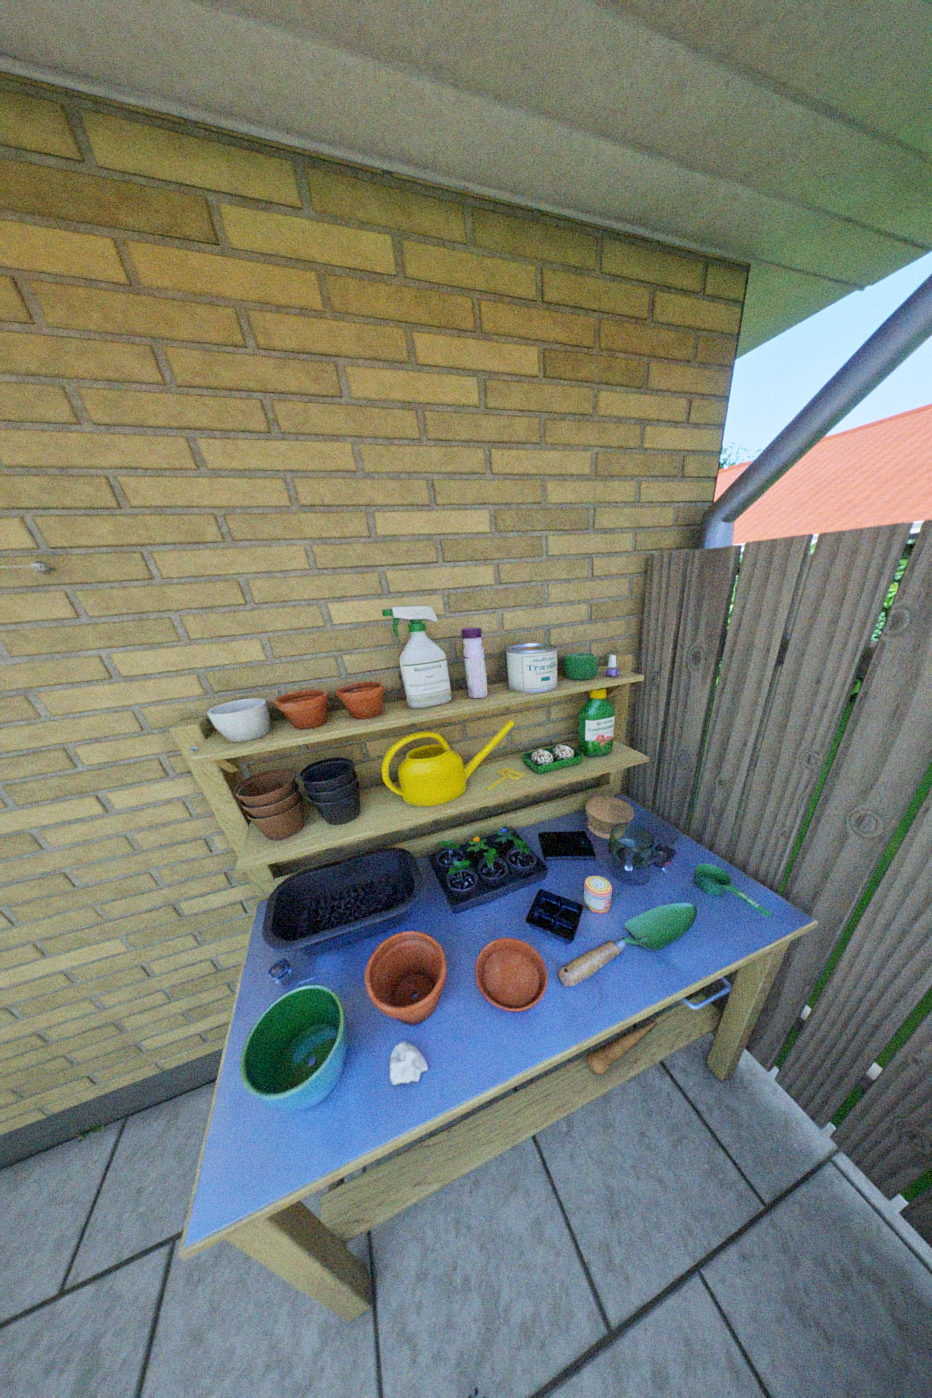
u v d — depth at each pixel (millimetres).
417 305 557
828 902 680
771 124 477
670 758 945
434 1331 650
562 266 603
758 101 452
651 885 758
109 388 486
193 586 592
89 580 547
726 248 663
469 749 895
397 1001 576
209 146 439
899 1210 733
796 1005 794
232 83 400
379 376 574
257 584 621
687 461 806
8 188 405
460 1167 715
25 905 686
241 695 677
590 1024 531
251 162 454
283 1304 686
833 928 683
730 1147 830
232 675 659
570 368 660
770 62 418
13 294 431
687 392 751
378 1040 532
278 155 462
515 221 560
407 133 456
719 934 646
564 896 748
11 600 527
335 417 574
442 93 422
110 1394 619
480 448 659
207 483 552
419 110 435
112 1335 670
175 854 746
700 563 740
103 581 554
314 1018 552
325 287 519
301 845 655
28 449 480
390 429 603
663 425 762
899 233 656
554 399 669
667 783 977
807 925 651
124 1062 898
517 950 642
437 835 883
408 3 355
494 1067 492
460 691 805
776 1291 662
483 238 555
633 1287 676
